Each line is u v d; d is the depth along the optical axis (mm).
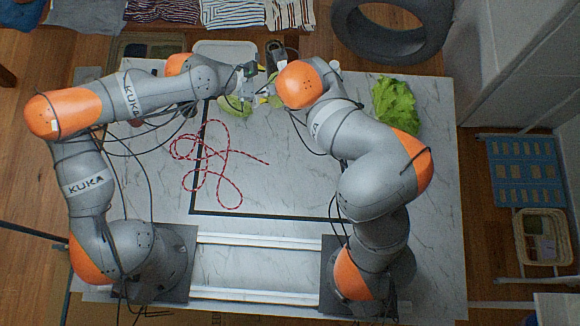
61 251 2407
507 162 2468
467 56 2382
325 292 1559
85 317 2293
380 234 962
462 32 2461
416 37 2745
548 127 2599
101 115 1138
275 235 1672
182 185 1728
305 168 1762
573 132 2458
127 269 1195
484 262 2397
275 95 1409
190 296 1559
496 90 2173
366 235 982
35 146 2616
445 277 1622
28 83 2758
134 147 1790
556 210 2285
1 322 2288
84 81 2756
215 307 1588
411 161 871
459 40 2503
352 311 1530
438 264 1638
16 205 2496
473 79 2295
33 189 2528
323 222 1689
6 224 1619
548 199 2402
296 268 1631
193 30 2020
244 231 1677
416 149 900
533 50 1841
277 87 1139
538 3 1700
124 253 1177
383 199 860
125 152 1783
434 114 1843
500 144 2505
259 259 1642
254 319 2292
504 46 1966
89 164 1158
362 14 2723
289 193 1727
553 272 2380
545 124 2558
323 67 1143
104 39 2867
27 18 1965
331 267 1540
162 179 1745
